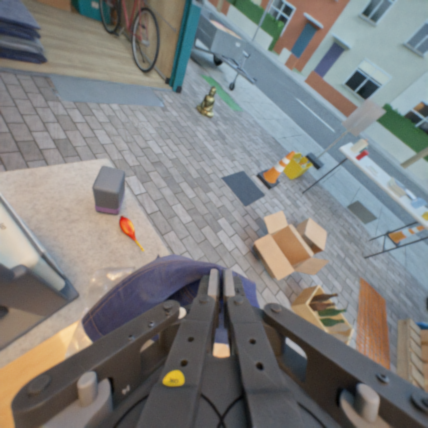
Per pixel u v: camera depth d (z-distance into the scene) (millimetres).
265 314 85
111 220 417
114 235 402
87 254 359
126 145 1659
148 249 417
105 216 417
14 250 176
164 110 2274
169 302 91
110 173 375
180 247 1323
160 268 172
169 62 2599
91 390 55
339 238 2362
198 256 1344
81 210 401
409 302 2225
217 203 1748
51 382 54
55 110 1535
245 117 3336
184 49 2265
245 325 70
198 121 2494
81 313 307
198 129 2371
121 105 1960
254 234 1728
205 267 140
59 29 2238
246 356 57
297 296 1535
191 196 1654
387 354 1604
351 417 51
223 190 1895
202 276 137
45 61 1755
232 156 2358
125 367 67
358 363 59
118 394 66
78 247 359
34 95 1527
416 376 1446
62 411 53
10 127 1279
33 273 174
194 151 2063
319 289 1495
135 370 71
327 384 63
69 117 1558
